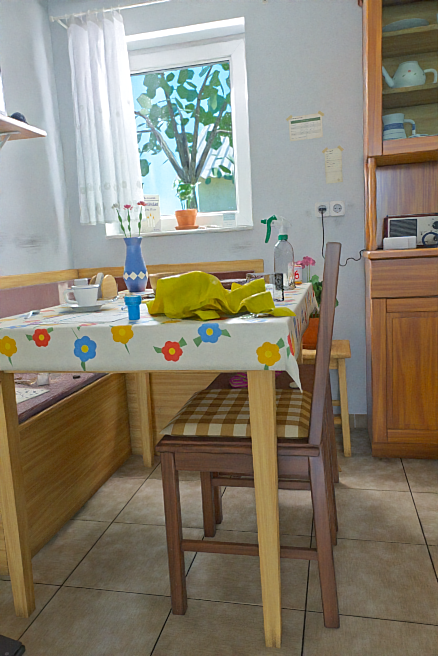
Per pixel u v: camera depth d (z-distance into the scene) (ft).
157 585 4.638
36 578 4.849
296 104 7.681
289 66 7.620
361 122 7.522
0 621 4.308
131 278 6.503
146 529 5.581
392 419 6.763
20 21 7.559
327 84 7.543
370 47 6.456
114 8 7.699
